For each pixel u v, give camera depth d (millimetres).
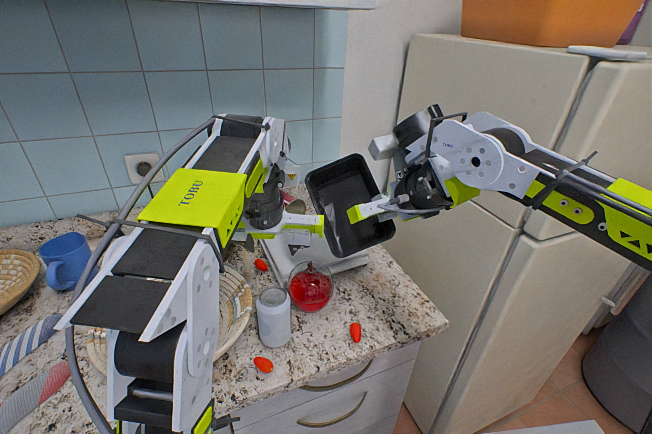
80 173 858
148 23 755
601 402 1484
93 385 581
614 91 545
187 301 230
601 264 927
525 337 990
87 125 810
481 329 922
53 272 691
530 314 909
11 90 721
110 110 813
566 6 652
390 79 1076
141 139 873
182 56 814
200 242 247
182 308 224
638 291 1371
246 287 698
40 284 779
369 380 859
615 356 1414
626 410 1389
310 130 1053
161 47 788
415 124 391
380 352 682
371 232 603
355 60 997
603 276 985
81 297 209
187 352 240
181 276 223
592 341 1810
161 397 258
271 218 478
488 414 1280
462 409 1112
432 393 1215
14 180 809
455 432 1225
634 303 1365
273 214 475
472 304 938
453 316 1025
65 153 822
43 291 761
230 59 859
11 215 845
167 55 801
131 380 262
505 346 961
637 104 587
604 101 558
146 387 277
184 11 770
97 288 216
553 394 1543
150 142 886
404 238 1204
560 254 784
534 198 300
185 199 282
